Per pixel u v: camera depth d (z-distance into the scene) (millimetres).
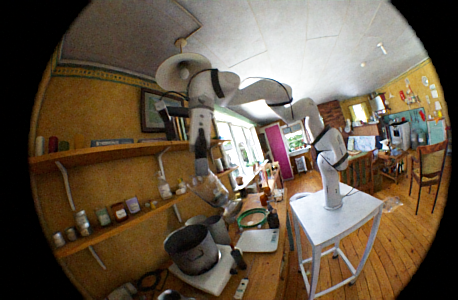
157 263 391
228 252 430
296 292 522
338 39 570
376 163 1540
